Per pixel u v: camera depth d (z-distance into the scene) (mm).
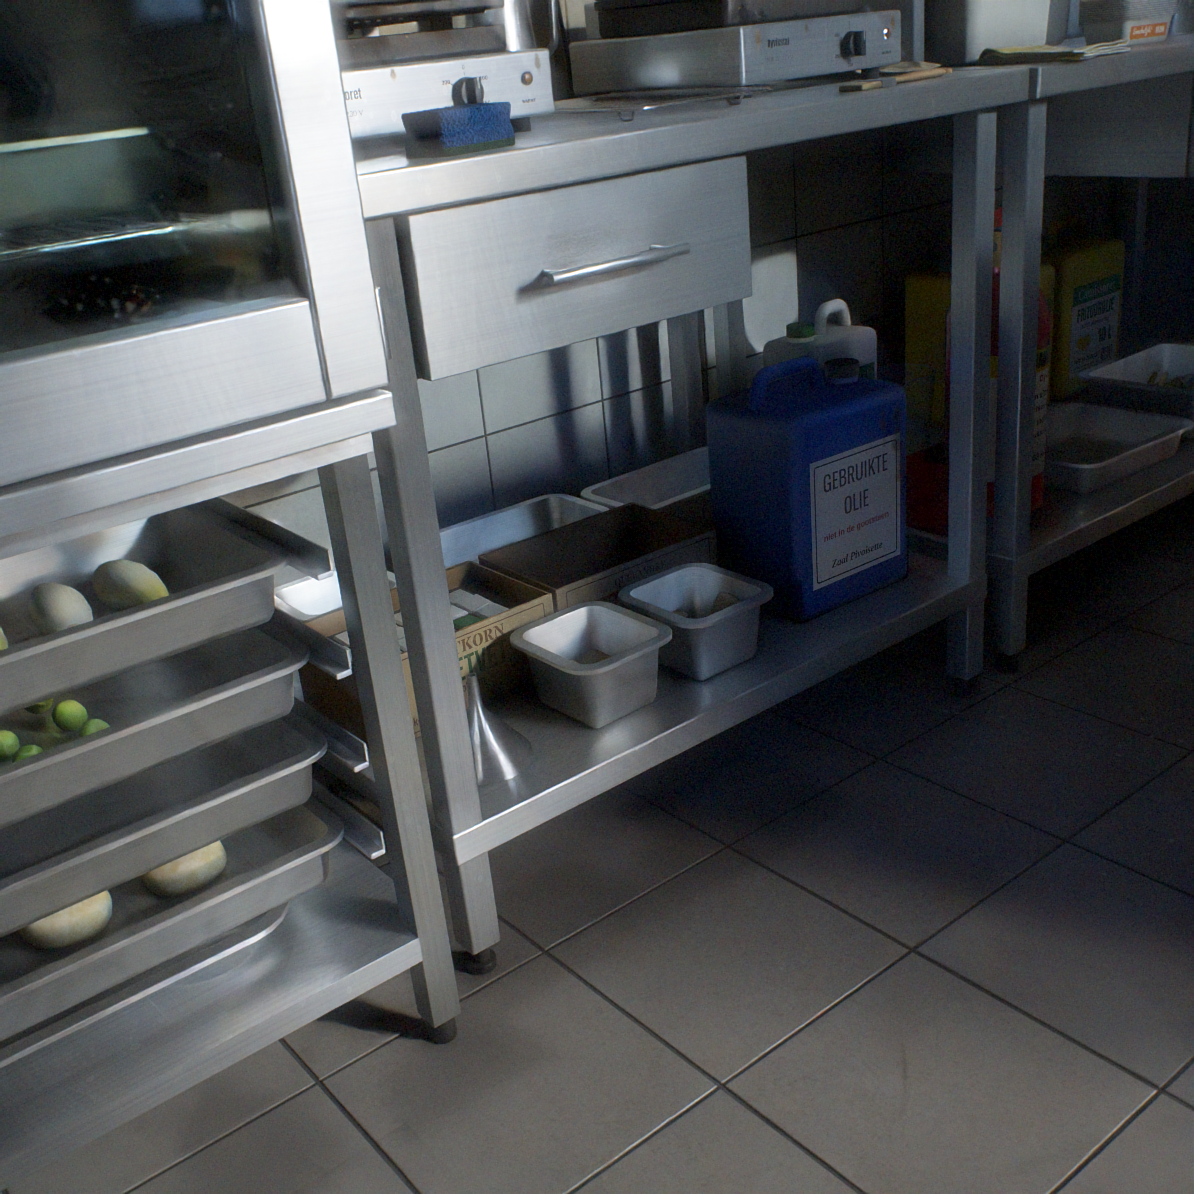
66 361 948
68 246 1029
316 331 1066
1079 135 2159
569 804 1546
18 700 1113
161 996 1322
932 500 2111
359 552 1207
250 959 1364
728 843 1736
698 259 1441
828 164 2512
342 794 1945
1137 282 3121
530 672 1756
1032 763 1845
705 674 1718
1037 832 1693
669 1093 1340
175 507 1081
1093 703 1982
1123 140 2103
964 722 1966
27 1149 1153
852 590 1900
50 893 1173
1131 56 1812
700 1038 1409
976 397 1840
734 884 1653
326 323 1067
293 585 1914
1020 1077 1315
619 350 2310
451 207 1237
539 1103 1344
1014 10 1868
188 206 1184
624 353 2318
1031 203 1805
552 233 1313
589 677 1591
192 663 1425
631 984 1498
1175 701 1964
